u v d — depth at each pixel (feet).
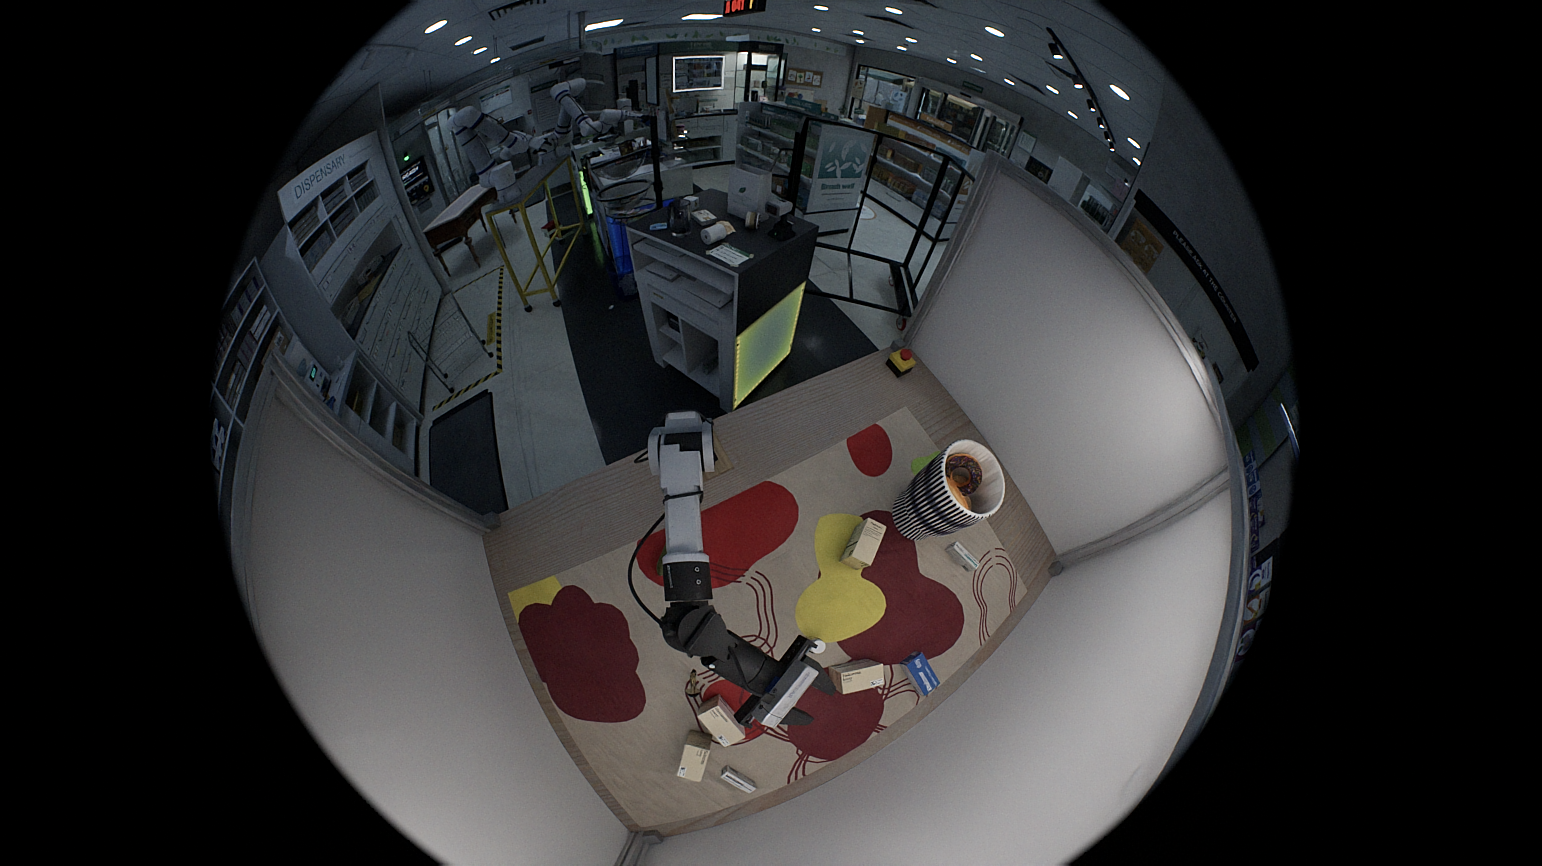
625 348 7.358
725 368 5.546
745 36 10.083
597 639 2.077
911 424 3.253
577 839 0.641
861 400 3.357
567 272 8.843
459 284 8.752
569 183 12.173
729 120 11.851
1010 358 2.590
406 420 5.437
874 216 11.986
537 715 1.544
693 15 8.283
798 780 1.557
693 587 1.169
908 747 1.532
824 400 3.322
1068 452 2.244
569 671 1.896
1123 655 0.728
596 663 1.973
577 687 1.836
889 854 0.497
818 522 2.707
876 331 8.194
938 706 1.863
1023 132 10.447
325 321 2.365
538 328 7.600
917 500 2.271
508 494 5.417
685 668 2.045
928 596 2.398
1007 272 2.241
